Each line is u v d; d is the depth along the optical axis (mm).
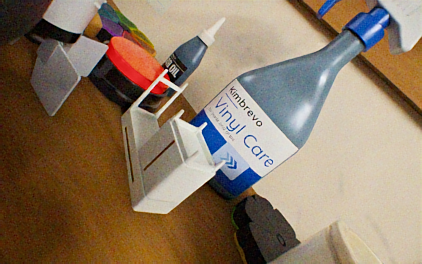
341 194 338
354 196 332
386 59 302
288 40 370
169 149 151
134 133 189
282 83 220
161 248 150
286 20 371
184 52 308
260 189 387
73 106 177
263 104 221
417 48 289
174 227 172
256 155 230
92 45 192
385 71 303
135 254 134
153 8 477
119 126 204
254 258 200
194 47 306
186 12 446
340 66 215
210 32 303
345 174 337
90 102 196
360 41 205
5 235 95
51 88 152
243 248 209
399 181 310
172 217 177
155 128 220
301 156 361
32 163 124
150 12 482
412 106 301
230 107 232
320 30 351
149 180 153
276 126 220
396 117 312
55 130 150
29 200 111
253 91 224
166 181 144
